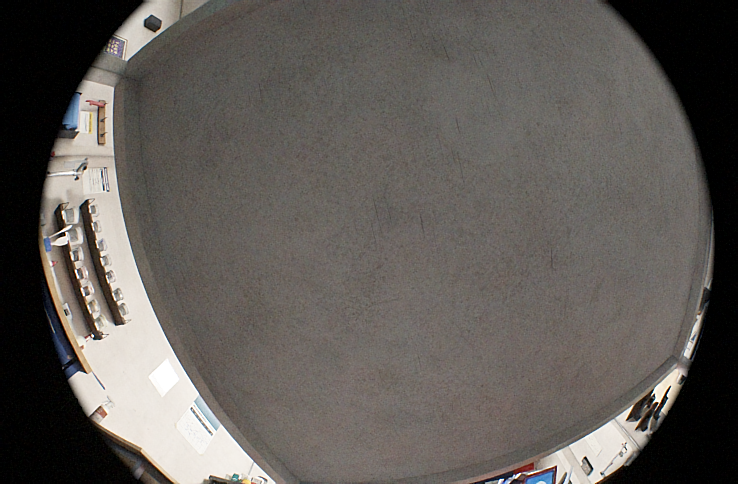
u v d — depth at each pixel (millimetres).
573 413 495
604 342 439
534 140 353
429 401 464
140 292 1498
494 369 446
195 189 378
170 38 267
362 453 512
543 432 507
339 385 457
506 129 351
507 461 497
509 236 388
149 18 1285
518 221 383
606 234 383
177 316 406
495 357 440
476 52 323
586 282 405
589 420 490
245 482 1330
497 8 297
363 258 400
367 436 494
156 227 394
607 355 449
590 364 453
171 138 357
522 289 408
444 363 442
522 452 505
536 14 293
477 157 363
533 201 375
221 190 378
